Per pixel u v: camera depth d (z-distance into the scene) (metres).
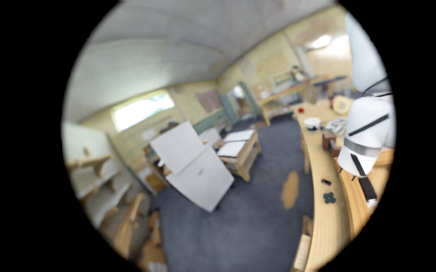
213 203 0.720
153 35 0.646
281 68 2.423
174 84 2.699
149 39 0.664
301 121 0.515
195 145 0.720
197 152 0.720
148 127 1.942
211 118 3.921
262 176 0.992
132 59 0.744
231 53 2.513
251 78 3.386
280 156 1.133
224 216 0.662
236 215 0.633
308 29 1.004
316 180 0.166
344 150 0.077
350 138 0.062
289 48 1.814
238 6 0.686
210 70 3.196
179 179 0.564
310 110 0.561
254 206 0.658
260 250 0.238
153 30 0.563
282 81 2.558
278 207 0.527
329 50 0.978
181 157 0.603
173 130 0.597
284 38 1.682
